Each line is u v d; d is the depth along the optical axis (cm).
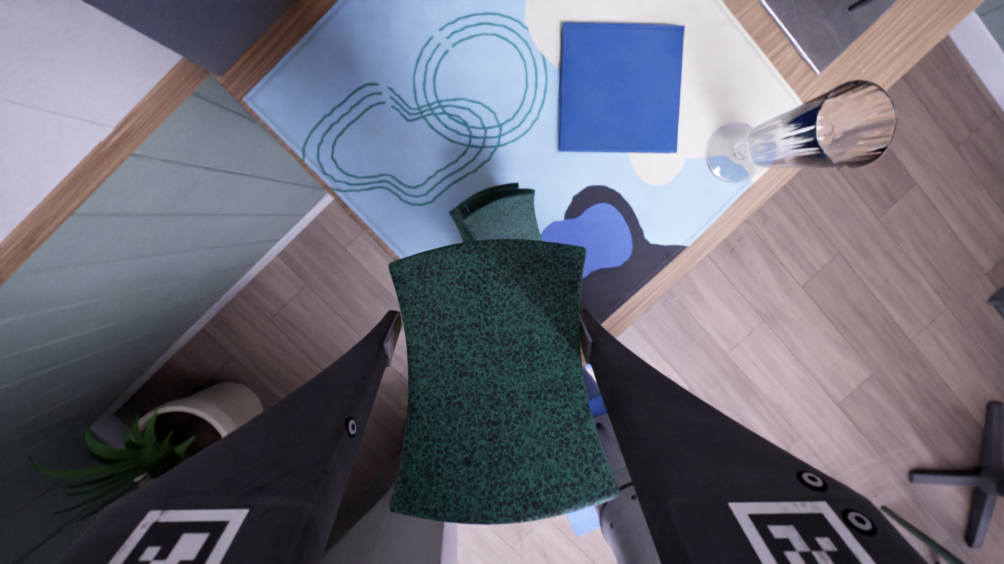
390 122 53.4
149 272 84.6
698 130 55.5
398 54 52.6
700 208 56.7
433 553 86.1
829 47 54.3
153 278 88.1
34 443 112.6
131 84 46.8
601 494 12.7
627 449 10.3
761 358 158.0
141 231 70.6
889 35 55.4
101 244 65.1
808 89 55.7
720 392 158.8
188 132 59.8
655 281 57.6
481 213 39.0
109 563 7.0
